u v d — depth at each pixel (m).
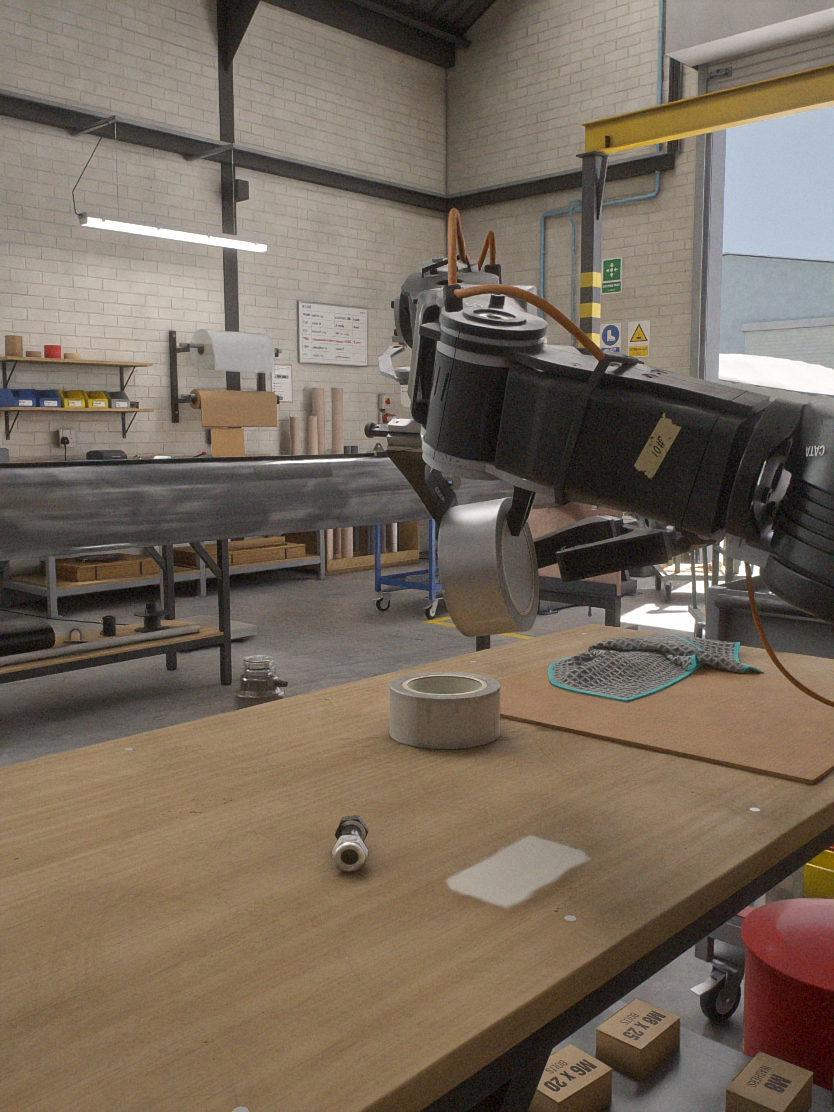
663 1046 1.500
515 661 1.394
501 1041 0.551
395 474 3.014
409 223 9.785
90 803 0.870
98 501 2.331
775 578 0.471
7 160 6.986
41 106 7.042
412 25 9.230
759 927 1.670
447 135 10.033
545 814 0.842
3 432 7.124
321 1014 0.556
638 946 0.649
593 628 1.621
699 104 6.349
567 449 0.515
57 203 7.266
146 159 7.738
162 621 5.195
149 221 7.799
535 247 9.454
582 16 8.896
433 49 9.667
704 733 1.048
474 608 0.839
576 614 6.810
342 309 9.242
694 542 0.901
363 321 9.438
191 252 8.087
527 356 0.522
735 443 0.481
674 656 1.335
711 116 6.303
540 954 0.618
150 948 0.627
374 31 9.120
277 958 0.614
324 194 9.007
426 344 0.627
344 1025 0.545
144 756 0.995
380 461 2.989
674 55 7.879
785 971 1.545
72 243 7.371
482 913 0.671
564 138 9.134
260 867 0.742
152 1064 0.512
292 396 8.934
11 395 6.914
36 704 4.629
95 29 7.360
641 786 0.907
